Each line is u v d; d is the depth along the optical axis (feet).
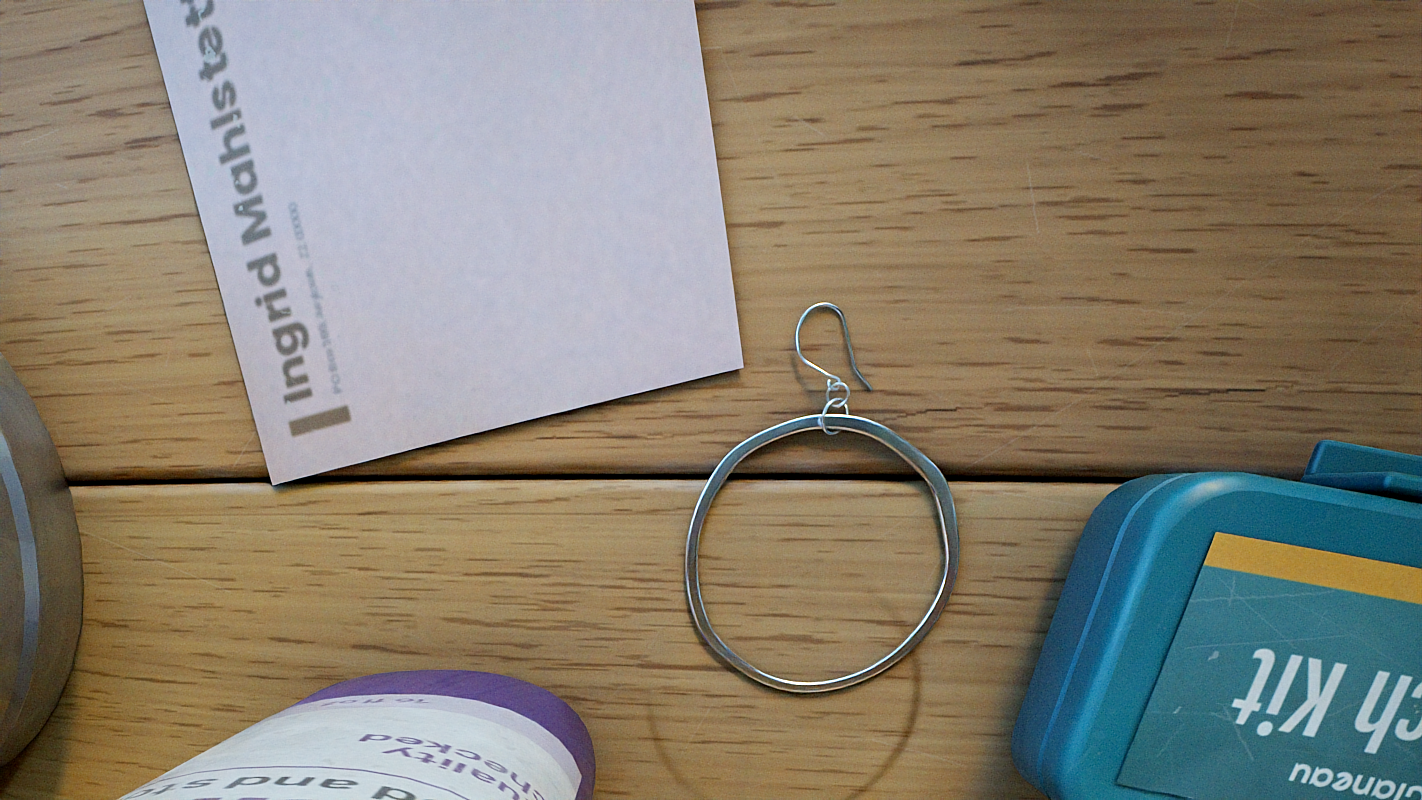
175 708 0.712
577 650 0.629
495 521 0.610
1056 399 0.516
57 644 0.678
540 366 0.564
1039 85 0.465
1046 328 0.505
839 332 0.528
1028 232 0.490
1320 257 0.464
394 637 0.654
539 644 0.634
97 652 0.709
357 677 0.654
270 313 0.585
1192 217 0.471
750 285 0.529
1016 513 0.542
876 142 0.491
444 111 0.522
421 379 0.581
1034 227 0.489
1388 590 0.430
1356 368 0.478
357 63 0.522
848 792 0.625
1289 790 0.473
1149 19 0.444
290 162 0.548
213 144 0.555
